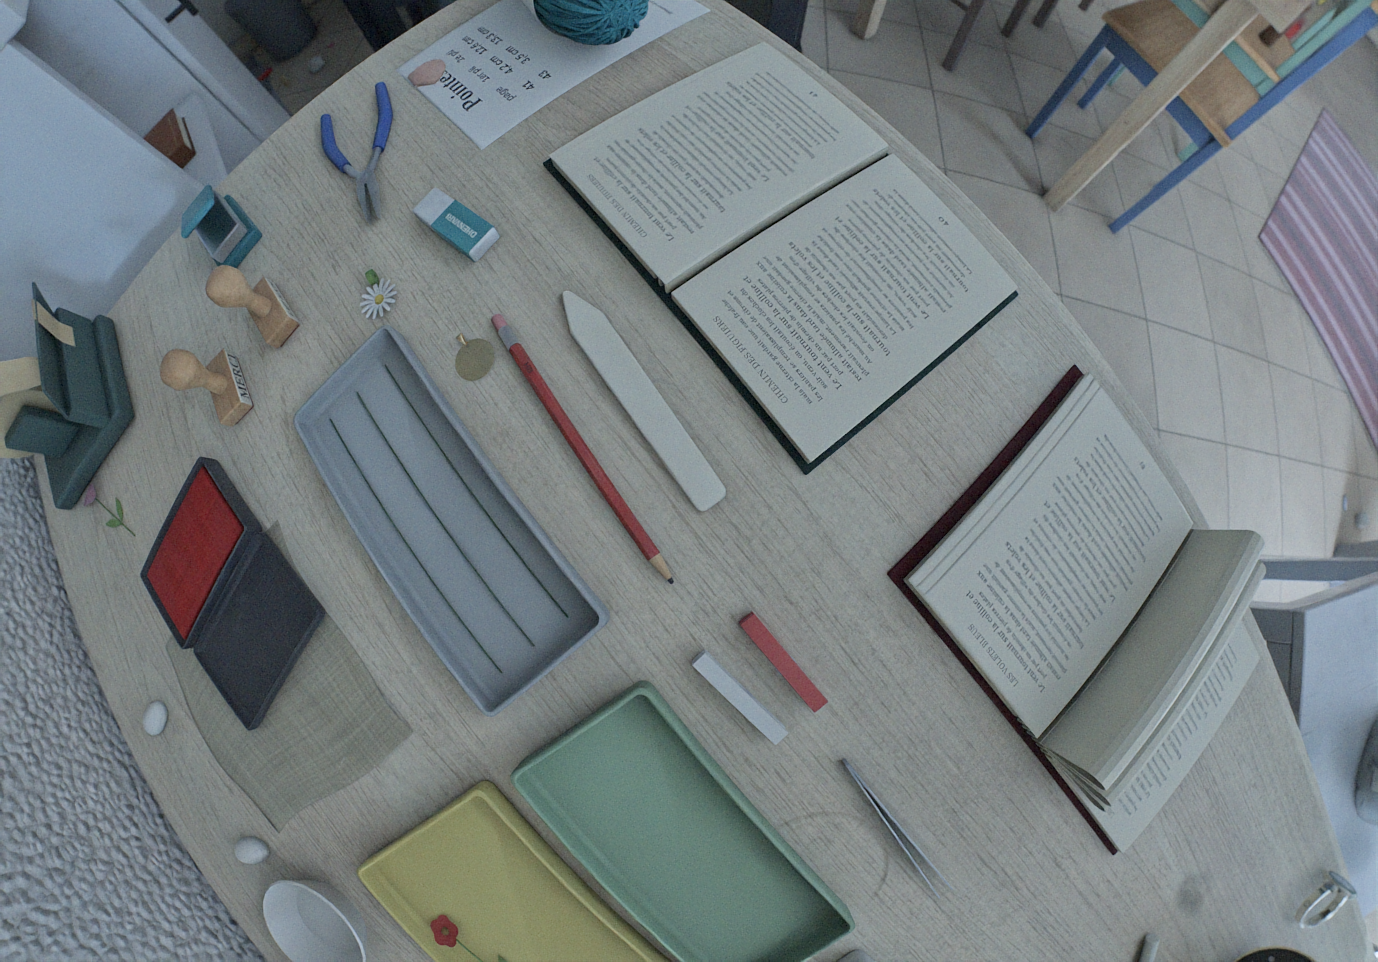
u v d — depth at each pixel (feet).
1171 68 1.967
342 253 0.934
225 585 0.805
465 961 0.730
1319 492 3.297
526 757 0.805
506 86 0.988
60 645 0.761
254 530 0.820
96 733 0.736
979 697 0.814
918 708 0.813
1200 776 0.771
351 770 0.792
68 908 0.441
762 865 0.767
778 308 0.871
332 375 0.842
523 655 0.820
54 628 0.766
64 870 0.480
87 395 0.770
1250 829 0.740
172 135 1.288
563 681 0.823
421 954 0.737
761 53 0.947
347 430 0.872
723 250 0.890
